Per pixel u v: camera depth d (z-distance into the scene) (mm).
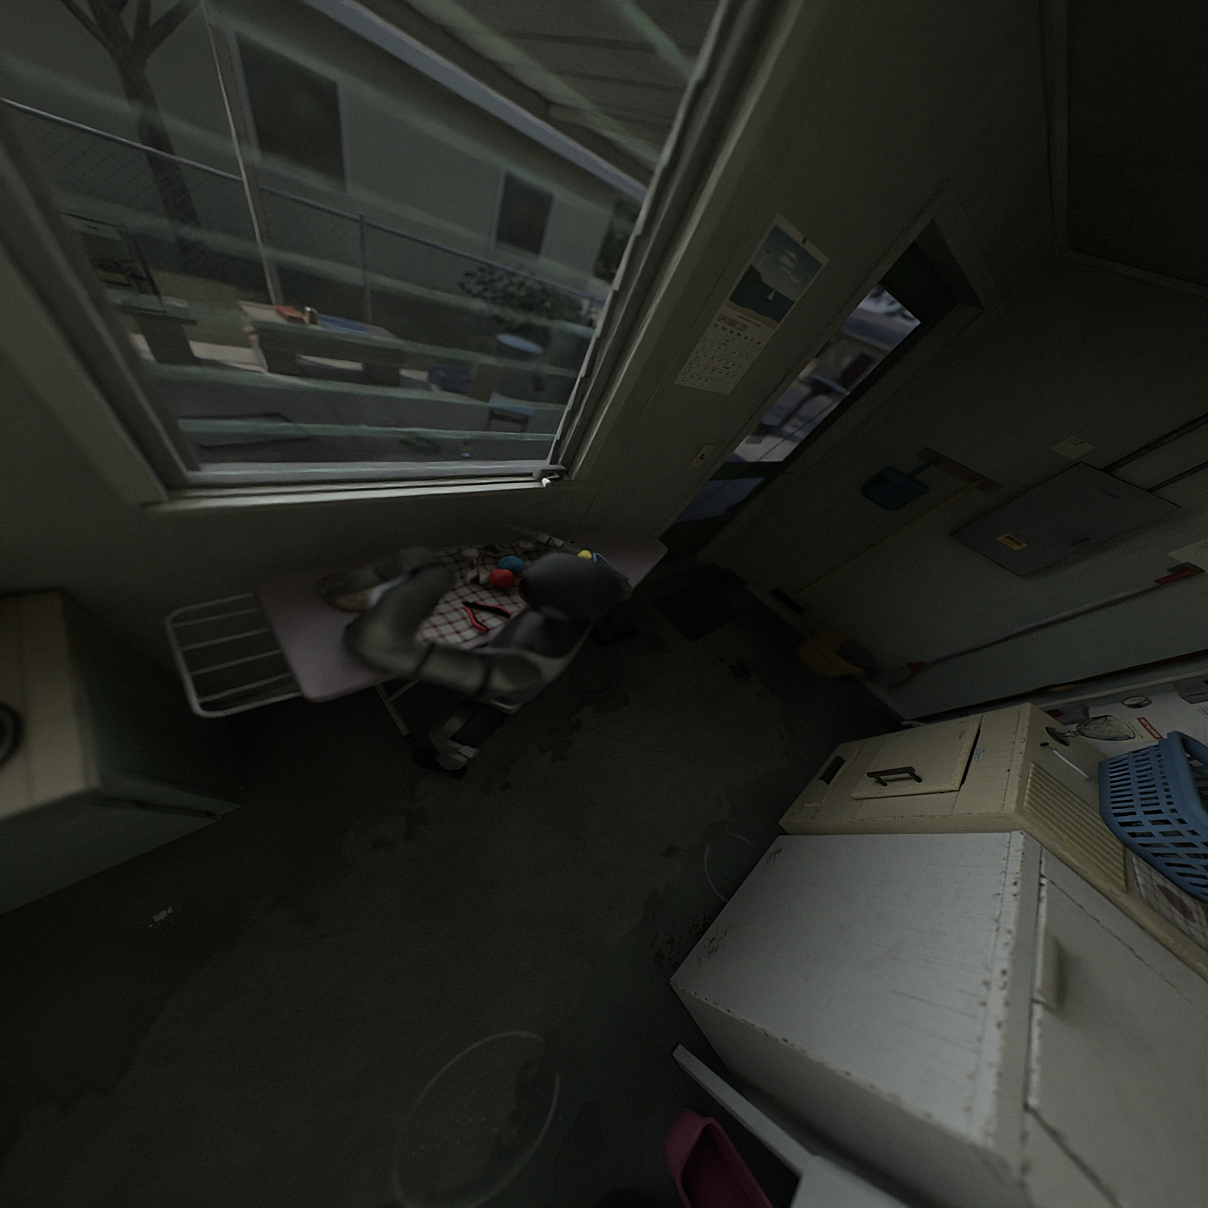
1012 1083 564
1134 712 1408
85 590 683
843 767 1705
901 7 544
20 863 629
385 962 985
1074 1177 512
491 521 1108
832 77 577
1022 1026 623
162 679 904
